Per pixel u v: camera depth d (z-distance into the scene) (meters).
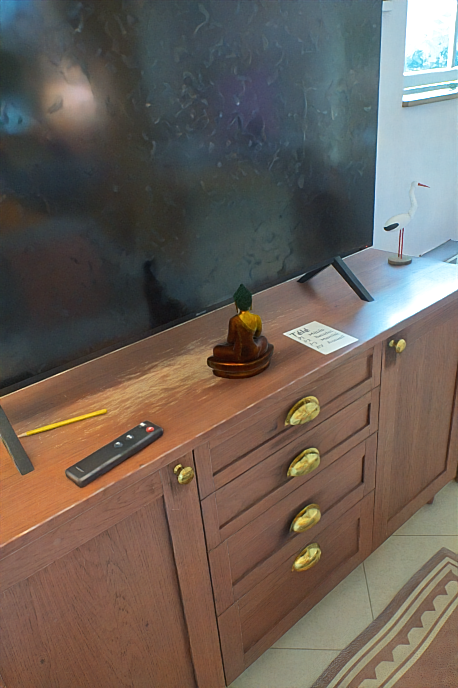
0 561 0.749
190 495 0.967
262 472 1.088
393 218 1.527
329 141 1.243
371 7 1.204
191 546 1.011
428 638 1.423
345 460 1.293
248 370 1.046
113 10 0.840
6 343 0.886
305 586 1.366
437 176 2.198
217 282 1.148
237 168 1.092
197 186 1.041
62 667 0.898
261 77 1.063
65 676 0.908
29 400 1.059
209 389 1.035
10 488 0.824
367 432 1.322
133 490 0.873
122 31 0.859
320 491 1.275
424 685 1.318
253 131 1.090
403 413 1.436
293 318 1.298
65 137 0.850
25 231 0.852
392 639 1.429
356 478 1.372
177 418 0.955
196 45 0.951
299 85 1.134
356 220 1.396
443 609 1.494
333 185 1.298
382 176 1.959
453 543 1.706
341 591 1.586
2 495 0.811
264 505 1.127
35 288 0.891
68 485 0.818
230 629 1.183
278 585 1.262
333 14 1.137
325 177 1.271
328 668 1.376
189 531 0.994
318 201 1.280
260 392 1.009
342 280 1.500
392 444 1.431
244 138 1.081
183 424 0.937
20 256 0.859
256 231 1.178
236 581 1.152
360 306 1.327
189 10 0.922
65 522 0.778
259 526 1.138
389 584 1.593
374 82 1.284
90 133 0.874
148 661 1.042
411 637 1.429
